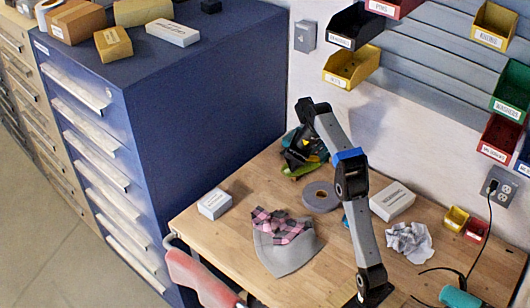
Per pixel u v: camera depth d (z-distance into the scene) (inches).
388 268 51.21
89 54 49.96
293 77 67.18
